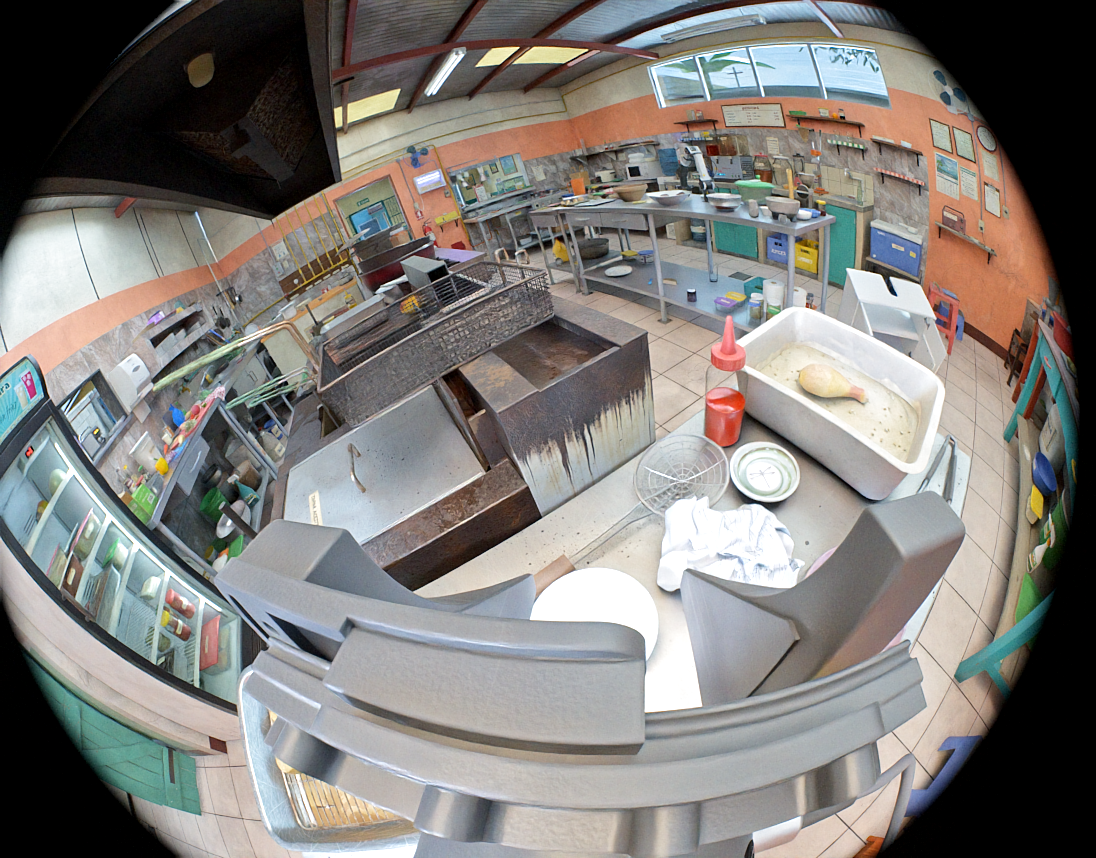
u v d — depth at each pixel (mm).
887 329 1257
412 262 947
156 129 349
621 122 3835
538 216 3150
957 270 1068
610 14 1562
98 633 295
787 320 467
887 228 1449
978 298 930
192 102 388
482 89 3430
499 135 4379
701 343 2185
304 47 555
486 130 4250
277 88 615
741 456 401
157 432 1571
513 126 4367
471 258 2143
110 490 630
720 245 3359
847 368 410
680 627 292
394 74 2240
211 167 1017
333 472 621
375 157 3807
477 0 1172
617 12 1509
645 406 511
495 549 431
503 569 406
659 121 3311
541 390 410
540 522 444
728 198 1435
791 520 327
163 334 1780
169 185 551
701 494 388
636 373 468
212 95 428
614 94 3497
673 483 421
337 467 629
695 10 1209
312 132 1473
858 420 333
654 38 2076
